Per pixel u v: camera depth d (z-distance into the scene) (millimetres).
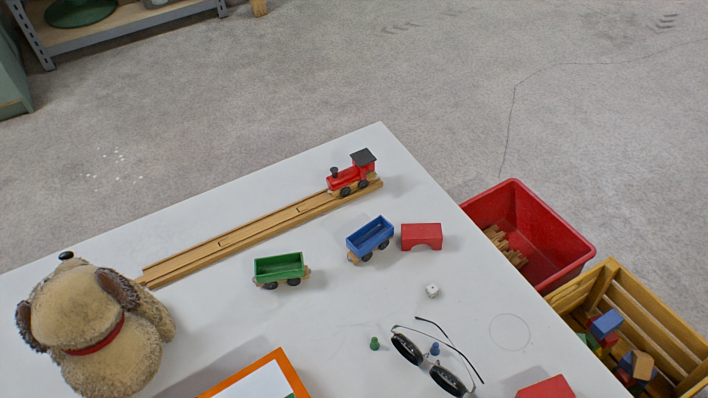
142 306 704
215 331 779
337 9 2354
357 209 923
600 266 1176
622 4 2276
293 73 2047
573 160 1670
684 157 1658
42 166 1759
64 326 575
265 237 885
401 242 851
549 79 1951
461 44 2128
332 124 1837
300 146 1769
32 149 1818
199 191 1652
